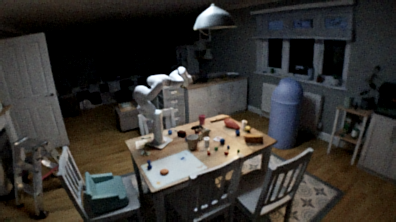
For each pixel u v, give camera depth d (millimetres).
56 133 3253
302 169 1181
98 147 3262
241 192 1461
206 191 1522
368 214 1360
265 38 3729
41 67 2897
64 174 1228
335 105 2527
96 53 7006
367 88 2052
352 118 2306
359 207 1468
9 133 2582
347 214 1441
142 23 6807
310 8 2561
